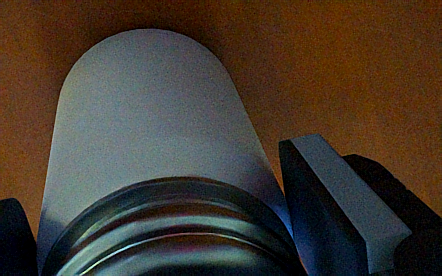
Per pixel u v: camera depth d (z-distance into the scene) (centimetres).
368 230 5.3
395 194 6.7
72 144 9.1
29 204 16.7
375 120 17.9
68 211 7.9
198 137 8.1
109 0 14.8
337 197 6.1
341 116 17.6
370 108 17.7
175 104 9.2
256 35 16.0
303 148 7.8
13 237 7.9
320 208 6.2
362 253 5.2
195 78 11.1
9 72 15.1
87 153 8.2
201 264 5.8
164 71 11.0
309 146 7.8
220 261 5.8
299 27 16.2
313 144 7.9
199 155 8.0
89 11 14.9
